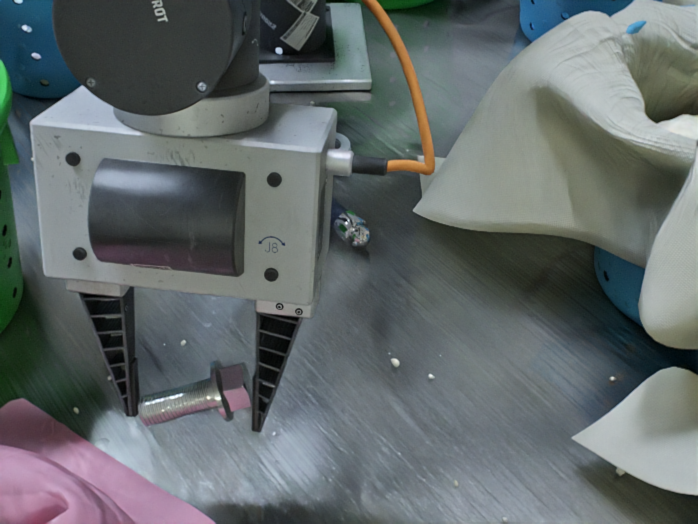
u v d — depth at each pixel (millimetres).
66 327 583
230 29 285
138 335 579
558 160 540
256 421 445
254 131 367
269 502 492
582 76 507
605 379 557
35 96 770
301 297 382
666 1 632
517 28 870
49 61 740
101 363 562
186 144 358
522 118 538
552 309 600
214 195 352
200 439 521
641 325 587
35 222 657
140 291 607
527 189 550
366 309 598
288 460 512
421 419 534
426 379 555
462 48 841
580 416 536
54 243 384
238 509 489
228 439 522
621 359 569
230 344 574
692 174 434
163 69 291
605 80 506
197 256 357
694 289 437
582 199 542
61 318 589
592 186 536
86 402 540
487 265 630
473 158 572
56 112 372
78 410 533
